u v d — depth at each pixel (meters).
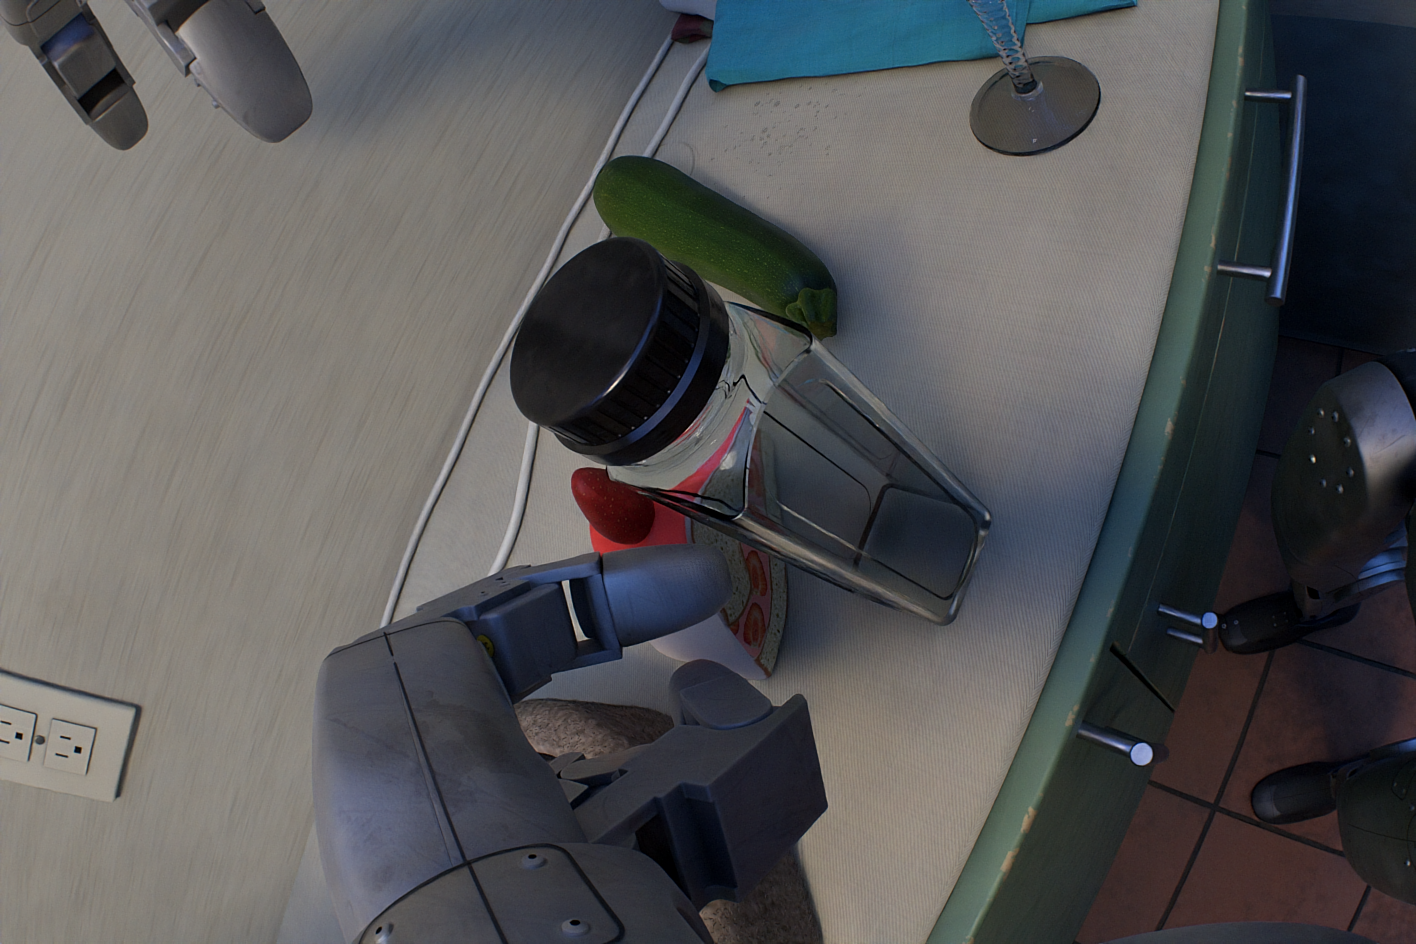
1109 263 0.276
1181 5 0.291
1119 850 0.878
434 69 0.420
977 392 0.291
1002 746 0.239
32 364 0.290
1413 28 0.427
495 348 0.506
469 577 0.437
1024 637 0.248
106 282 0.312
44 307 0.289
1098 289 0.275
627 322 0.136
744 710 0.147
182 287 0.345
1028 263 0.297
